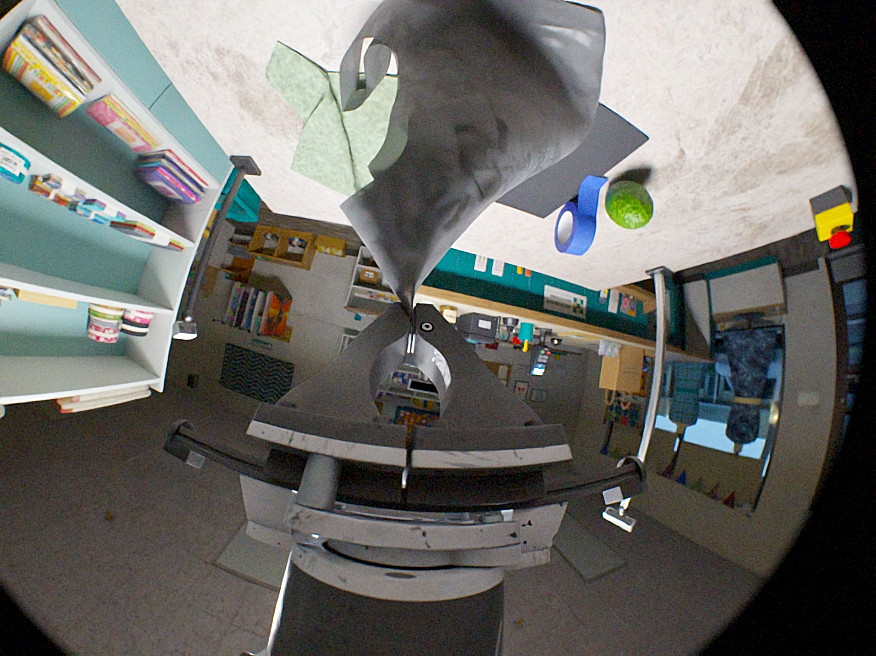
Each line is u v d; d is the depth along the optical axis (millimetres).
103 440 1018
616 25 72
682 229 238
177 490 1060
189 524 836
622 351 976
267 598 562
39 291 235
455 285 960
